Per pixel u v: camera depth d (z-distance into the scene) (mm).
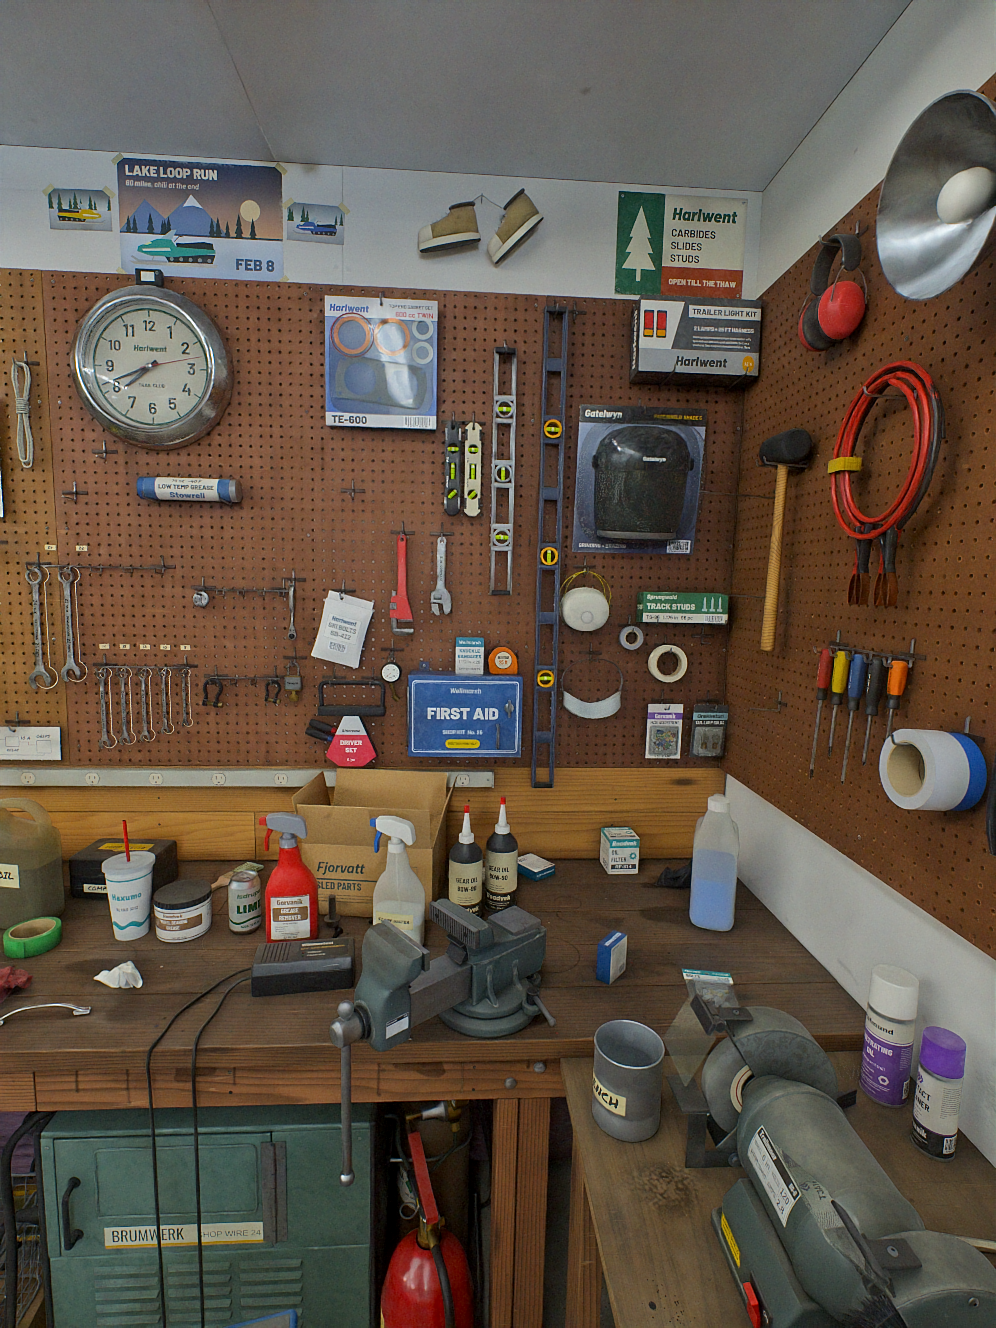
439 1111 1351
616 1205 827
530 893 1598
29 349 1562
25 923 1345
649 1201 833
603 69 1266
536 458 1665
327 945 1249
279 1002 1164
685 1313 705
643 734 1771
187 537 1637
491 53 1234
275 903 1313
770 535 1523
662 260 1646
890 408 1107
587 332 1634
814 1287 619
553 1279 1597
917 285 860
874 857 1131
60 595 1637
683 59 1238
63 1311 1240
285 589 1661
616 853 1708
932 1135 903
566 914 1499
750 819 1658
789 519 1438
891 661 1095
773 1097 755
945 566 977
